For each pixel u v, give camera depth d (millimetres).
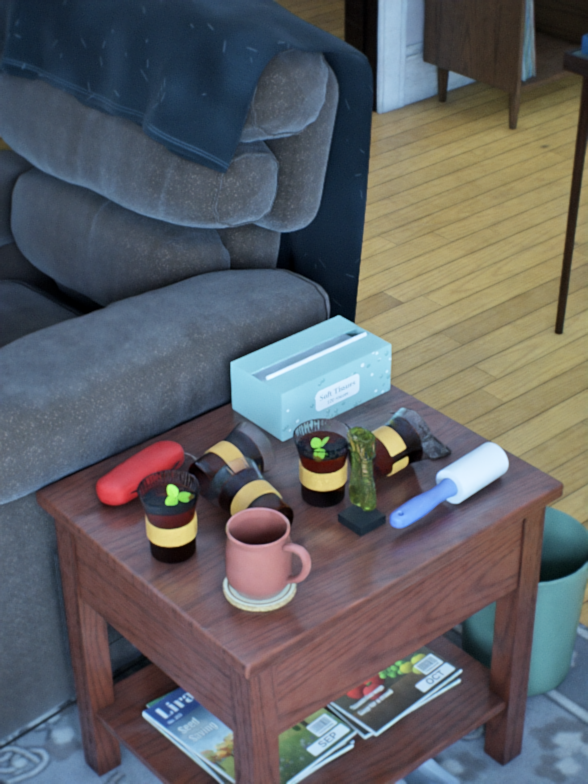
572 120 4868
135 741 2320
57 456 2181
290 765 2254
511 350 3619
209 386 2364
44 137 2675
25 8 2648
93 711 2370
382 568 2018
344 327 2406
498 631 2335
